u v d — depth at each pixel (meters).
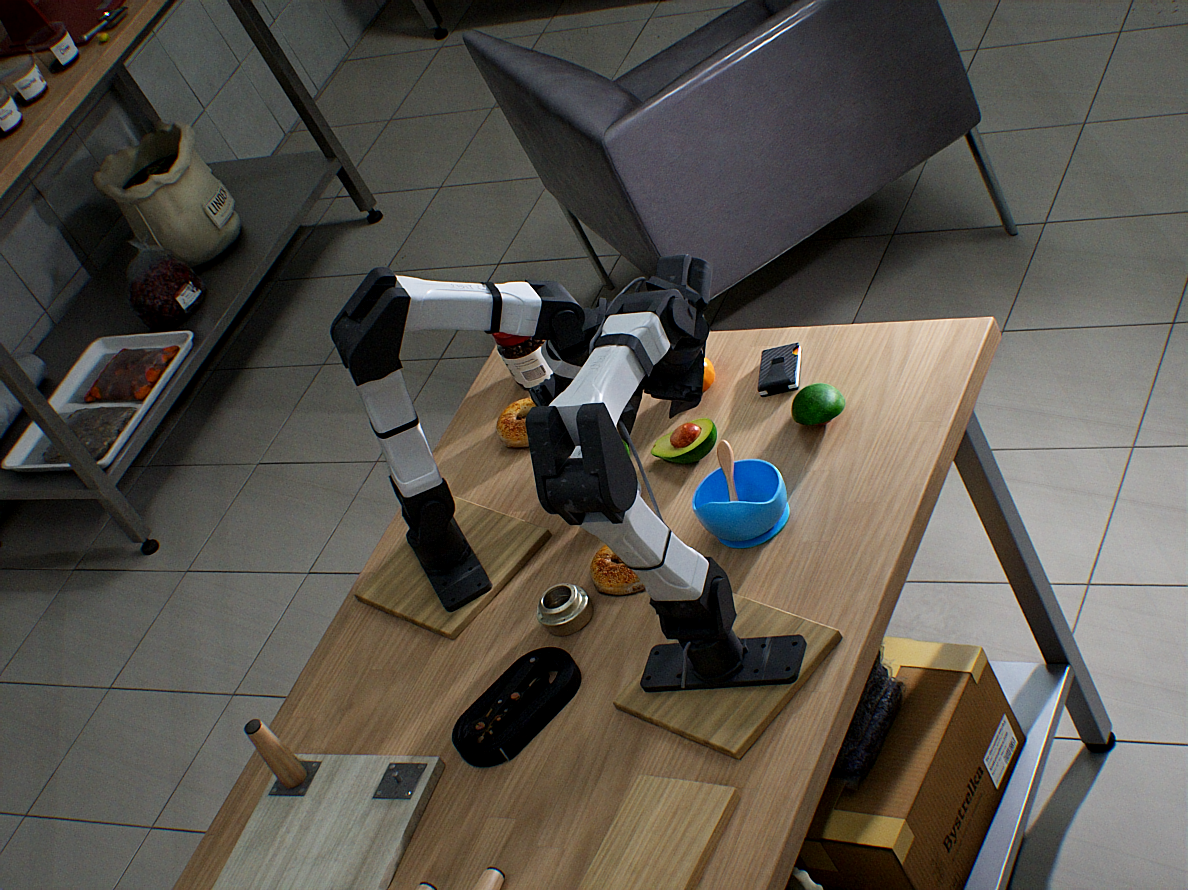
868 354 3.026
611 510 2.400
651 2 5.885
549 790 2.654
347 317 2.813
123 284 5.414
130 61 5.657
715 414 3.062
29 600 4.964
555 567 2.956
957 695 3.071
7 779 4.517
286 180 5.478
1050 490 3.941
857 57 4.136
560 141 4.277
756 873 2.435
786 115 4.129
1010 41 5.062
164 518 4.992
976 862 3.125
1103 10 5.004
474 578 2.966
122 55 4.855
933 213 4.690
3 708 4.703
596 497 2.386
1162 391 4.014
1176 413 3.958
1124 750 3.454
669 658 2.703
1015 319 4.327
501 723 2.732
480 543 3.033
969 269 4.501
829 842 2.977
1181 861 3.263
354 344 2.760
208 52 5.901
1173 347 4.088
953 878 3.069
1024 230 4.525
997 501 3.109
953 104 4.281
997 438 4.096
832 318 4.561
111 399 5.017
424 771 2.738
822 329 3.107
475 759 2.719
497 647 2.883
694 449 2.956
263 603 4.613
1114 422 4.004
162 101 5.751
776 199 4.208
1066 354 4.192
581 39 5.888
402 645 2.962
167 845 4.175
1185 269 4.237
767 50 4.059
